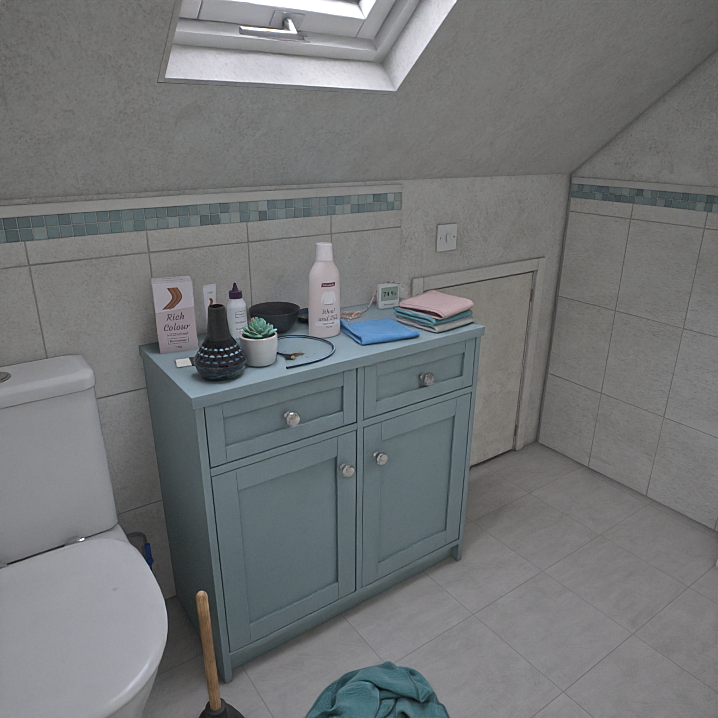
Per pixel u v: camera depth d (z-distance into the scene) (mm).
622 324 2097
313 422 1314
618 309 2097
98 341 1334
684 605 1644
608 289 2114
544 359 2405
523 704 1353
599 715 1324
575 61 1455
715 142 1724
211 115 1152
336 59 1248
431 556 1733
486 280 2055
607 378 2193
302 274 1597
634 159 1941
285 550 1394
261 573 1371
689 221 1829
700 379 1903
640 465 2151
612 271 2086
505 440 2421
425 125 1478
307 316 1608
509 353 2258
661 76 1695
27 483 1169
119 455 1447
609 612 1622
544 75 1463
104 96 1005
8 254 1175
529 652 1494
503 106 1531
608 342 2158
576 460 2391
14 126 989
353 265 1688
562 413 2402
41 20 829
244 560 1329
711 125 1723
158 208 1322
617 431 2203
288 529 1379
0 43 837
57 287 1249
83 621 997
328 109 1273
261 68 1134
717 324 1823
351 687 1322
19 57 871
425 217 1801
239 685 1398
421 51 1209
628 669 1442
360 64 1279
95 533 1289
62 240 1226
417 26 1203
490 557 1840
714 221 1767
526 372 2336
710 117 1721
